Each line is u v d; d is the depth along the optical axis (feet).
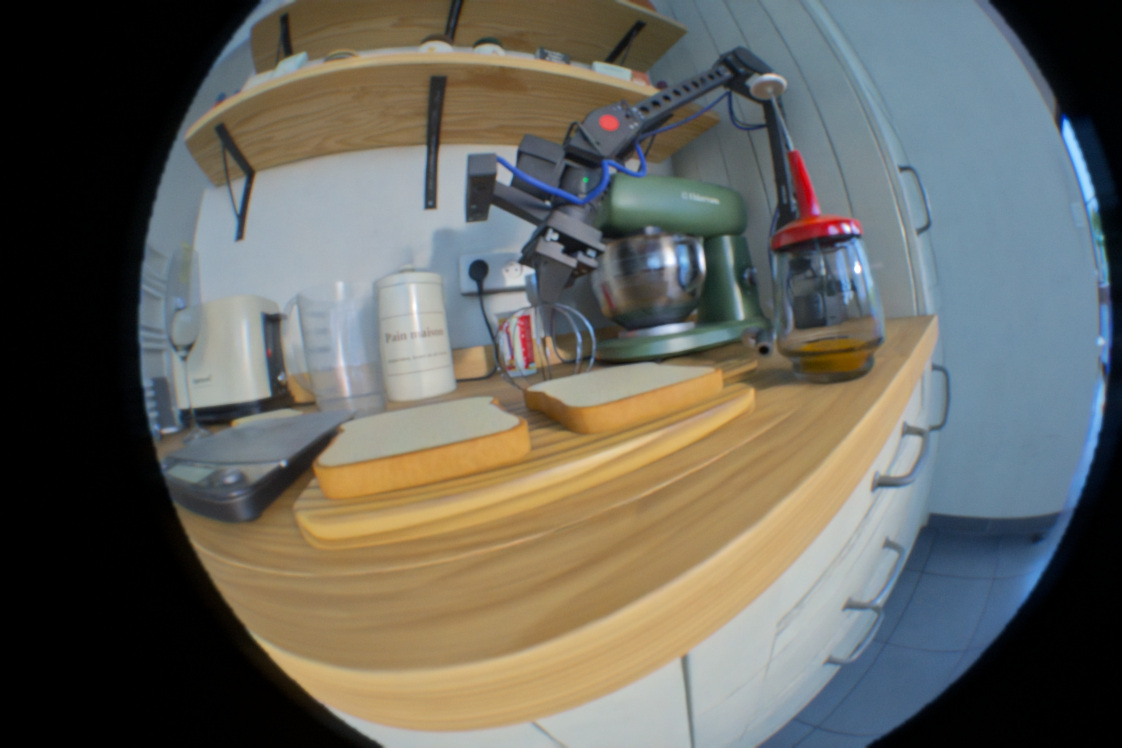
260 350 0.861
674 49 2.594
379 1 1.013
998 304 1.778
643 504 0.333
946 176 2.065
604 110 1.160
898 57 1.973
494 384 1.518
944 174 2.079
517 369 1.702
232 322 0.705
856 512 0.624
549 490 0.355
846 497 0.375
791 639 0.442
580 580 0.214
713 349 1.677
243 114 0.543
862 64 2.227
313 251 1.400
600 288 1.663
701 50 2.322
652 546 0.253
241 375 0.725
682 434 0.473
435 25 1.545
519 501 0.333
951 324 2.326
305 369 1.343
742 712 0.370
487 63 1.255
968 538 1.669
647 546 0.254
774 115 1.666
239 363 0.723
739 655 0.340
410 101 1.324
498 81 1.423
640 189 1.617
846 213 1.685
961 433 2.174
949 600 1.093
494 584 0.205
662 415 0.525
